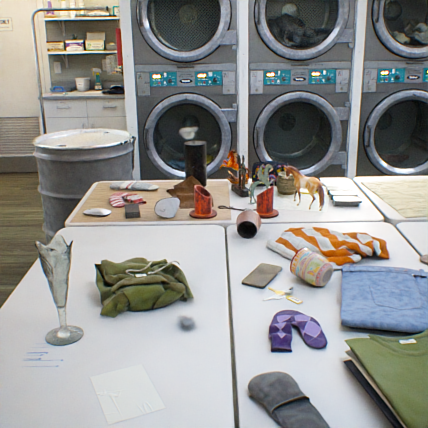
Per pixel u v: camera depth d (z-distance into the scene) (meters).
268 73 4.749
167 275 1.572
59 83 5.944
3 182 5.905
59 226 3.546
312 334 1.316
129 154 3.630
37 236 4.380
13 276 3.689
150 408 1.089
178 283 1.521
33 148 6.205
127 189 2.505
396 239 1.907
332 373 1.190
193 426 1.041
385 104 4.789
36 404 1.108
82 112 5.518
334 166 5.018
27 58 5.893
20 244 4.226
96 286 1.602
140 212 2.219
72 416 1.073
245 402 1.104
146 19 4.597
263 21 4.589
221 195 2.419
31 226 4.600
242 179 2.391
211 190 2.494
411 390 1.033
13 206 5.116
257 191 2.472
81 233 2.011
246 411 1.078
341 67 4.734
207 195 2.179
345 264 1.696
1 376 1.199
